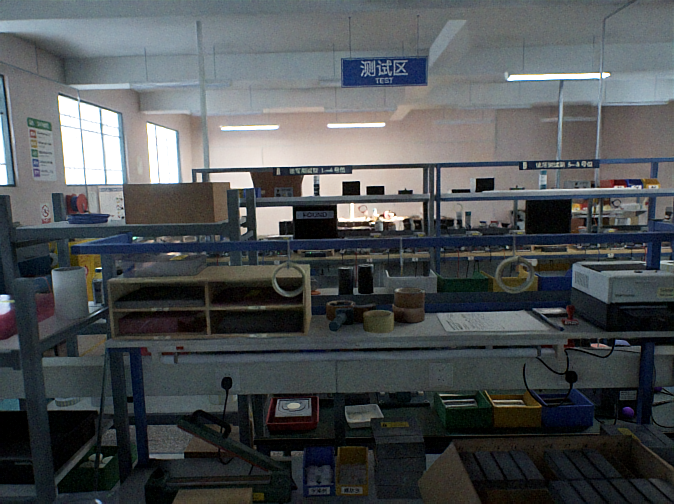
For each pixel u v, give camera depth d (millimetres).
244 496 1483
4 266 1854
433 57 6286
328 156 12256
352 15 4135
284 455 2711
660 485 1306
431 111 12089
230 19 4164
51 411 1658
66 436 1486
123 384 1764
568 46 6527
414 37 6028
